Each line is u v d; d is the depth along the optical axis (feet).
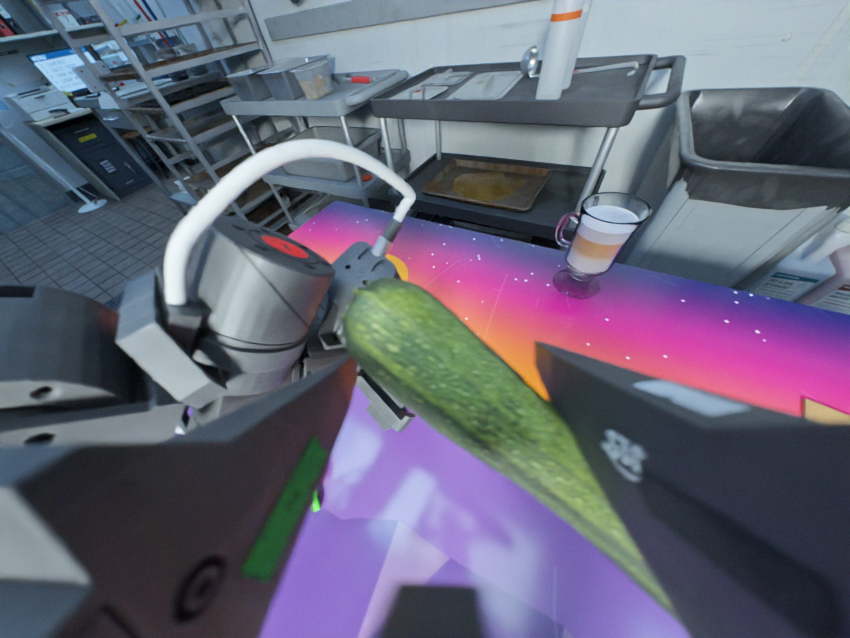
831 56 2.215
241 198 5.729
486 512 0.908
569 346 1.254
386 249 0.601
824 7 2.089
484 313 1.442
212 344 0.377
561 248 2.977
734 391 1.041
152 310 0.334
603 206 1.227
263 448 0.194
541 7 2.817
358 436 1.123
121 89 5.842
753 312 1.239
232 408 0.441
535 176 3.614
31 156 8.974
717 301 1.300
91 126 8.846
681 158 1.884
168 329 0.334
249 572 0.177
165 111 3.896
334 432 0.283
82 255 7.457
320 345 0.614
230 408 0.438
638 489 0.178
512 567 0.816
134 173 10.042
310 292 0.416
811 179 1.599
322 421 0.263
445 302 1.528
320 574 0.865
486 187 3.603
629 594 0.752
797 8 2.145
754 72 2.452
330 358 0.626
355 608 0.806
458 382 0.246
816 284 2.609
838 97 2.112
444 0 3.115
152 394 0.347
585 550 0.819
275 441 0.205
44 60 8.308
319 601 0.826
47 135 8.288
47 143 9.035
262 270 0.357
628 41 2.688
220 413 0.426
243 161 5.983
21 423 0.258
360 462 1.058
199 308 0.365
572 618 0.738
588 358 0.238
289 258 0.405
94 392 0.299
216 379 0.367
